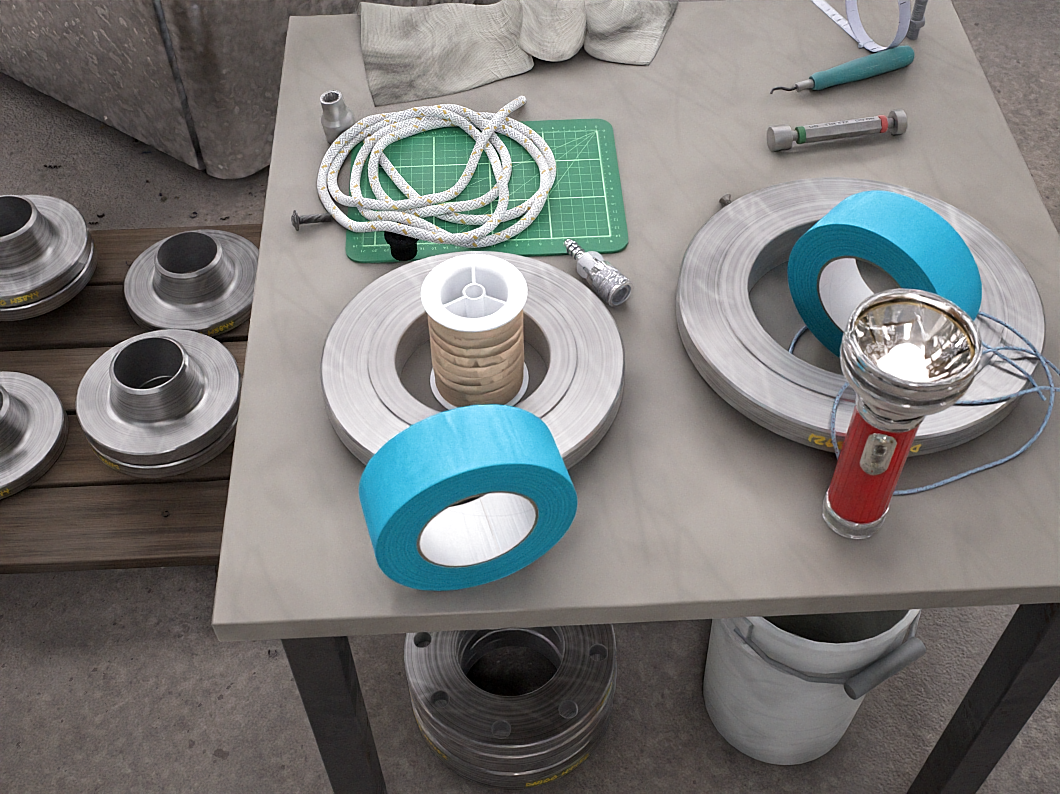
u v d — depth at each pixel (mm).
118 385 1386
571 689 1295
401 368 955
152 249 1687
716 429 919
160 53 1774
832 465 897
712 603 829
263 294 1013
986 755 1134
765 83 1182
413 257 1032
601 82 1186
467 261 896
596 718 1303
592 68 1200
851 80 1174
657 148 1123
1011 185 1086
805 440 886
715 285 961
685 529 864
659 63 1204
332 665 937
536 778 1323
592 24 1218
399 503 742
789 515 870
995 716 1067
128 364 1437
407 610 826
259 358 969
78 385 1567
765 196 1025
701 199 1079
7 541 1421
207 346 1481
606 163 1107
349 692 979
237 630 828
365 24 1232
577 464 900
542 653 1440
